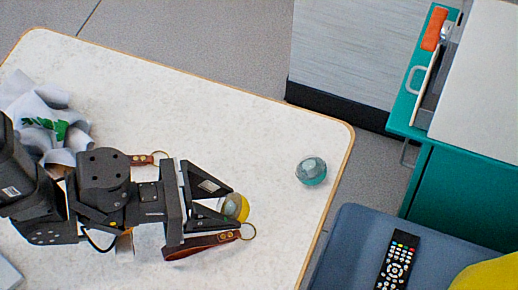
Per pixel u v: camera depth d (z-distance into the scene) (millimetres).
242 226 1137
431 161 1434
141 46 2284
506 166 1355
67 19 2336
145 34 2310
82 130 1206
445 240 1442
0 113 819
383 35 1819
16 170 850
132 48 2279
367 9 1769
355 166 2070
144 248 1114
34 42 1321
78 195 965
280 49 2289
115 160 936
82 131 1177
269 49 2288
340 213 1475
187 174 1014
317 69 2017
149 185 1006
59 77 1281
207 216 1001
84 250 1110
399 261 1393
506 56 1146
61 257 1103
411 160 2084
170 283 1085
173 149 1208
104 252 1034
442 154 1403
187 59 2260
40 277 1086
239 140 1220
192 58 2263
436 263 1415
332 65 1980
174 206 985
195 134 1224
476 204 1493
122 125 1231
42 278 1085
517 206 1447
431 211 1575
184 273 1094
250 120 1241
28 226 948
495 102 1236
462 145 1359
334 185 1180
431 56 1484
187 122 1237
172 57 2263
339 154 1209
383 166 2072
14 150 848
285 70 2245
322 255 1426
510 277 1161
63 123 1149
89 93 1264
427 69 1412
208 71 2237
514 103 1222
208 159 1199
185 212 982
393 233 1423
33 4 2366
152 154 1197
